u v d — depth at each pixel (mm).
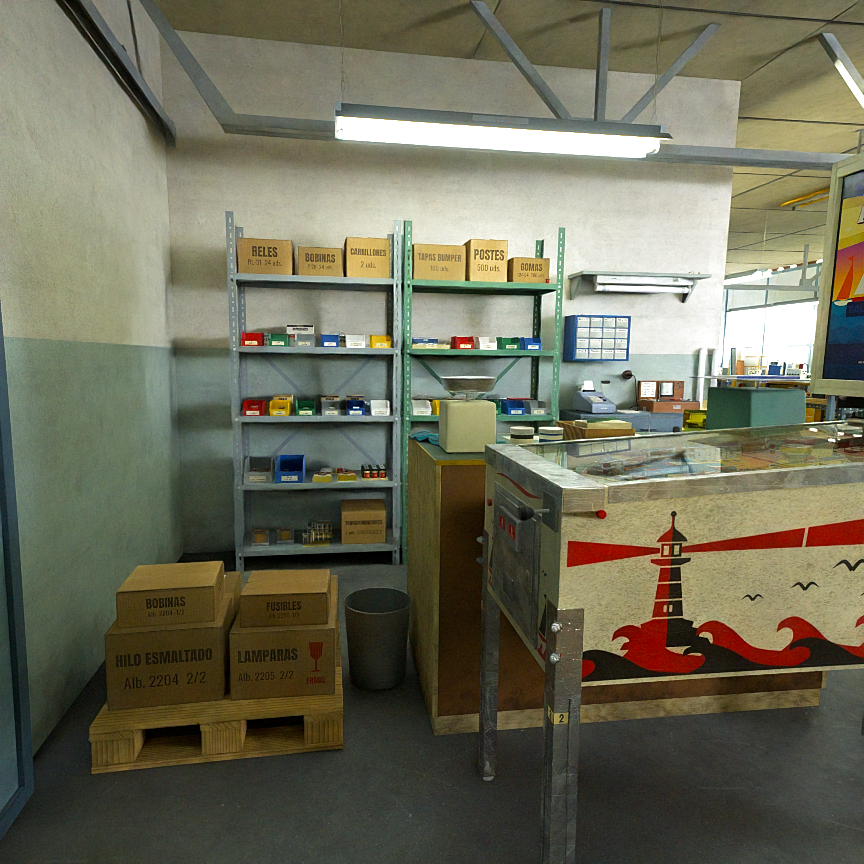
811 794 1761
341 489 3890
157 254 3285
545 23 3292
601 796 1730
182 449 3706
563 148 3032
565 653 1185
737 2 3112
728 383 11017
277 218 3625
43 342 1958
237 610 2265
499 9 3165
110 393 2546
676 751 1932
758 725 2079
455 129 2861
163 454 3349
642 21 3273
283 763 1850
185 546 3782
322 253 3367
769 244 9436
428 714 2105
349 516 3575
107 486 2502
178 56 2902
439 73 3667
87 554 2294
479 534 1914
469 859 1509
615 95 3848
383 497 3940
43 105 1998
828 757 1924
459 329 3880
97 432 2400
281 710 1870
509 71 3729
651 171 3946
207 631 1884
